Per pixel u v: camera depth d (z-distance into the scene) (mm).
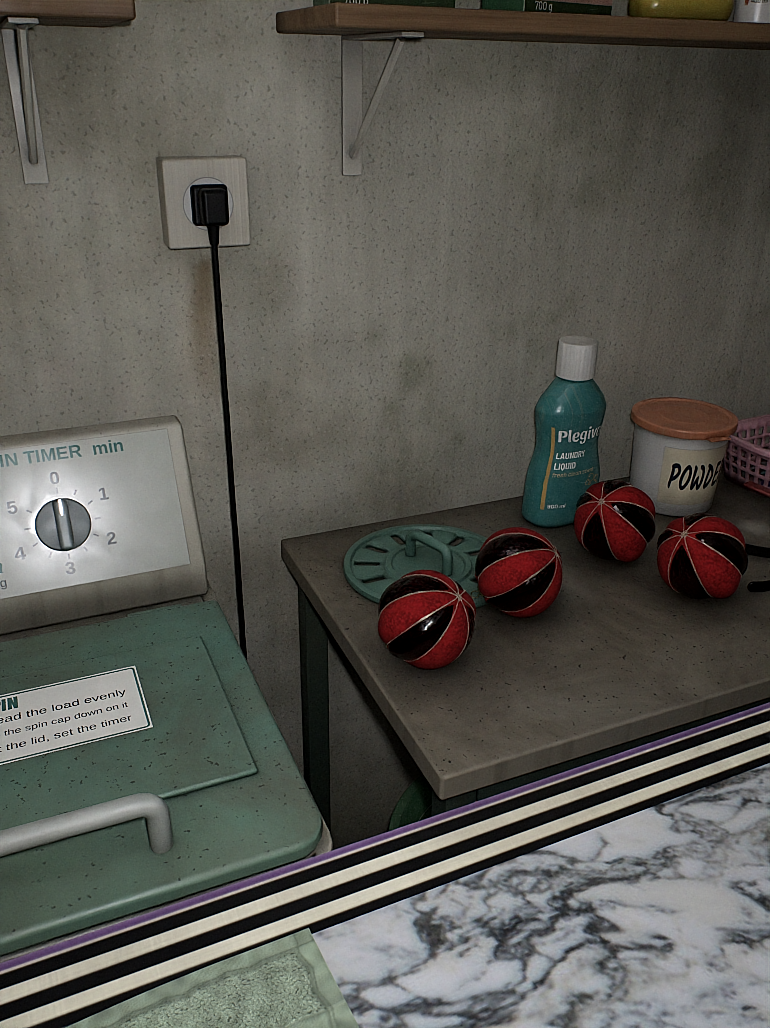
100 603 849
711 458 1126
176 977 460
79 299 894
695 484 1139
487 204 1029
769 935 488
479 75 961
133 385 953
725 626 933
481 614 947
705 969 468
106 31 807
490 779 751
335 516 1126
